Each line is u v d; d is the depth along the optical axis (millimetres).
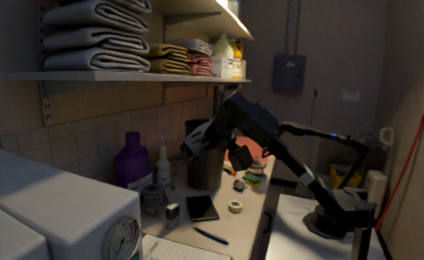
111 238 267
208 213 818
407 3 1700
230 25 1337
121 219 292
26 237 215
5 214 248
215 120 449
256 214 848
